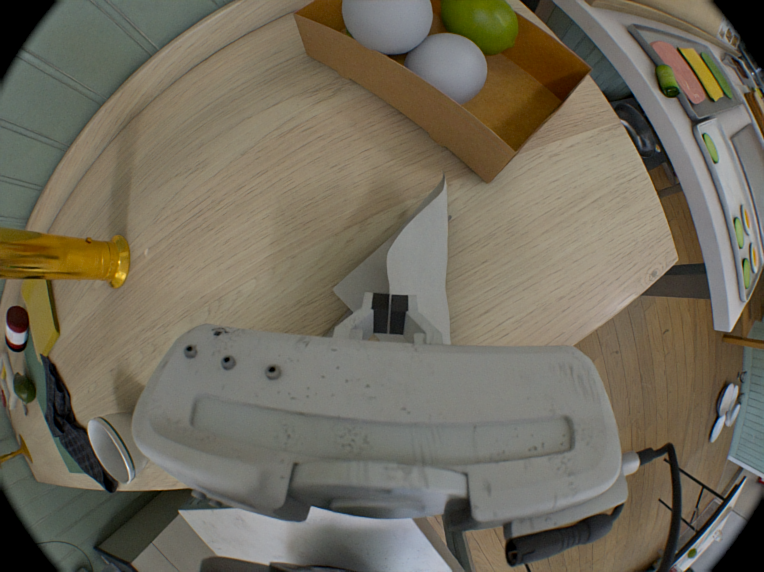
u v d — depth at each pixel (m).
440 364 0.106
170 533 0.615
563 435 0.080
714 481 0.936
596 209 0.203
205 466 0.057
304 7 0.153
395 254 0.169
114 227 0.222
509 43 0.160
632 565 0.983
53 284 0.231
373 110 0.210
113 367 0.223
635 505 1.007
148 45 0.154
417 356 0.110
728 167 0.149
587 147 0.203
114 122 0.202
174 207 0.218
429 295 0.188
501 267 0.207
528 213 0.206
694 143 0.156
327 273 0.212
